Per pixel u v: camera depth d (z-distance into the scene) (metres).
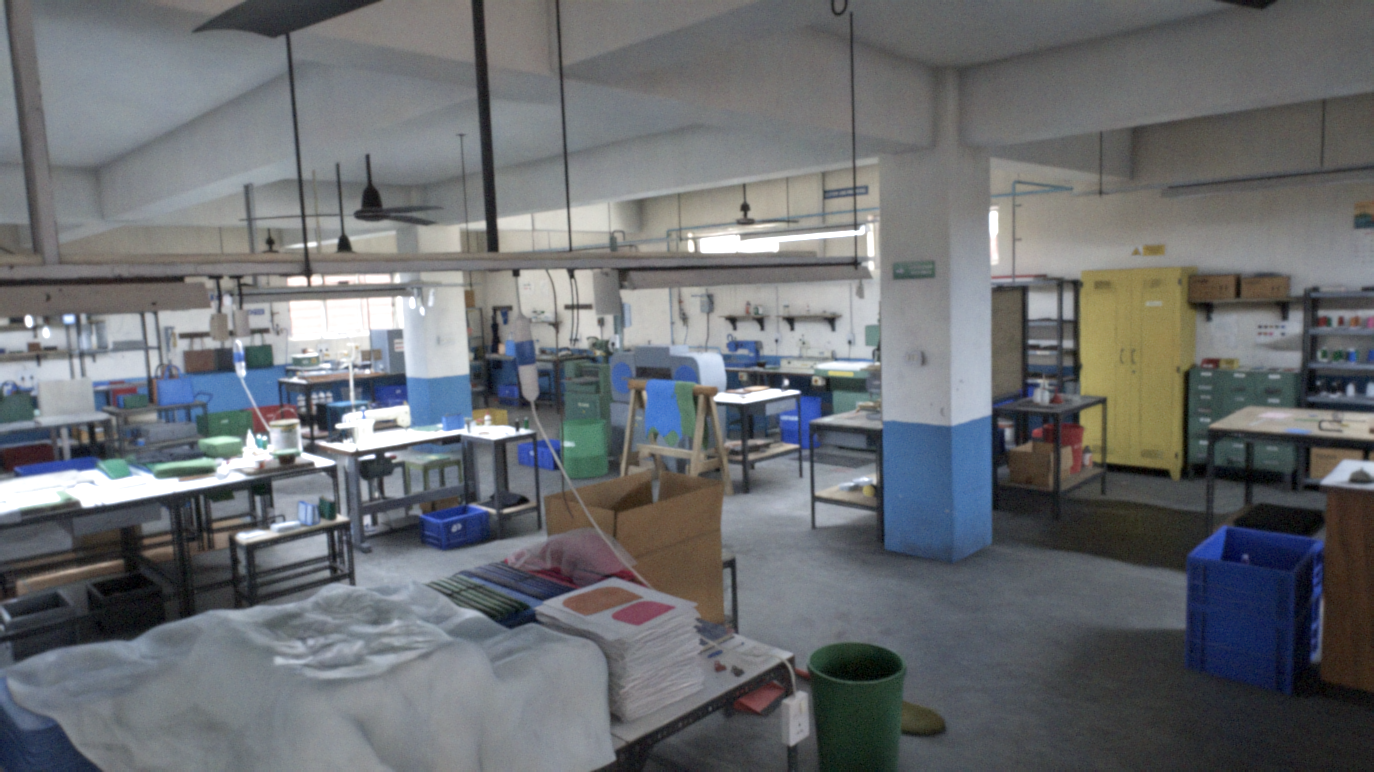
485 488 8.223
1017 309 7.320
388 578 5.713
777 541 6.172
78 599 5.551
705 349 11.549
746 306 10.979
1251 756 3.250
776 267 3.151
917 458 5.655
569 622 2.358
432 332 10.017
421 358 10.052
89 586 5.101
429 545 6.385
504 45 3.010
